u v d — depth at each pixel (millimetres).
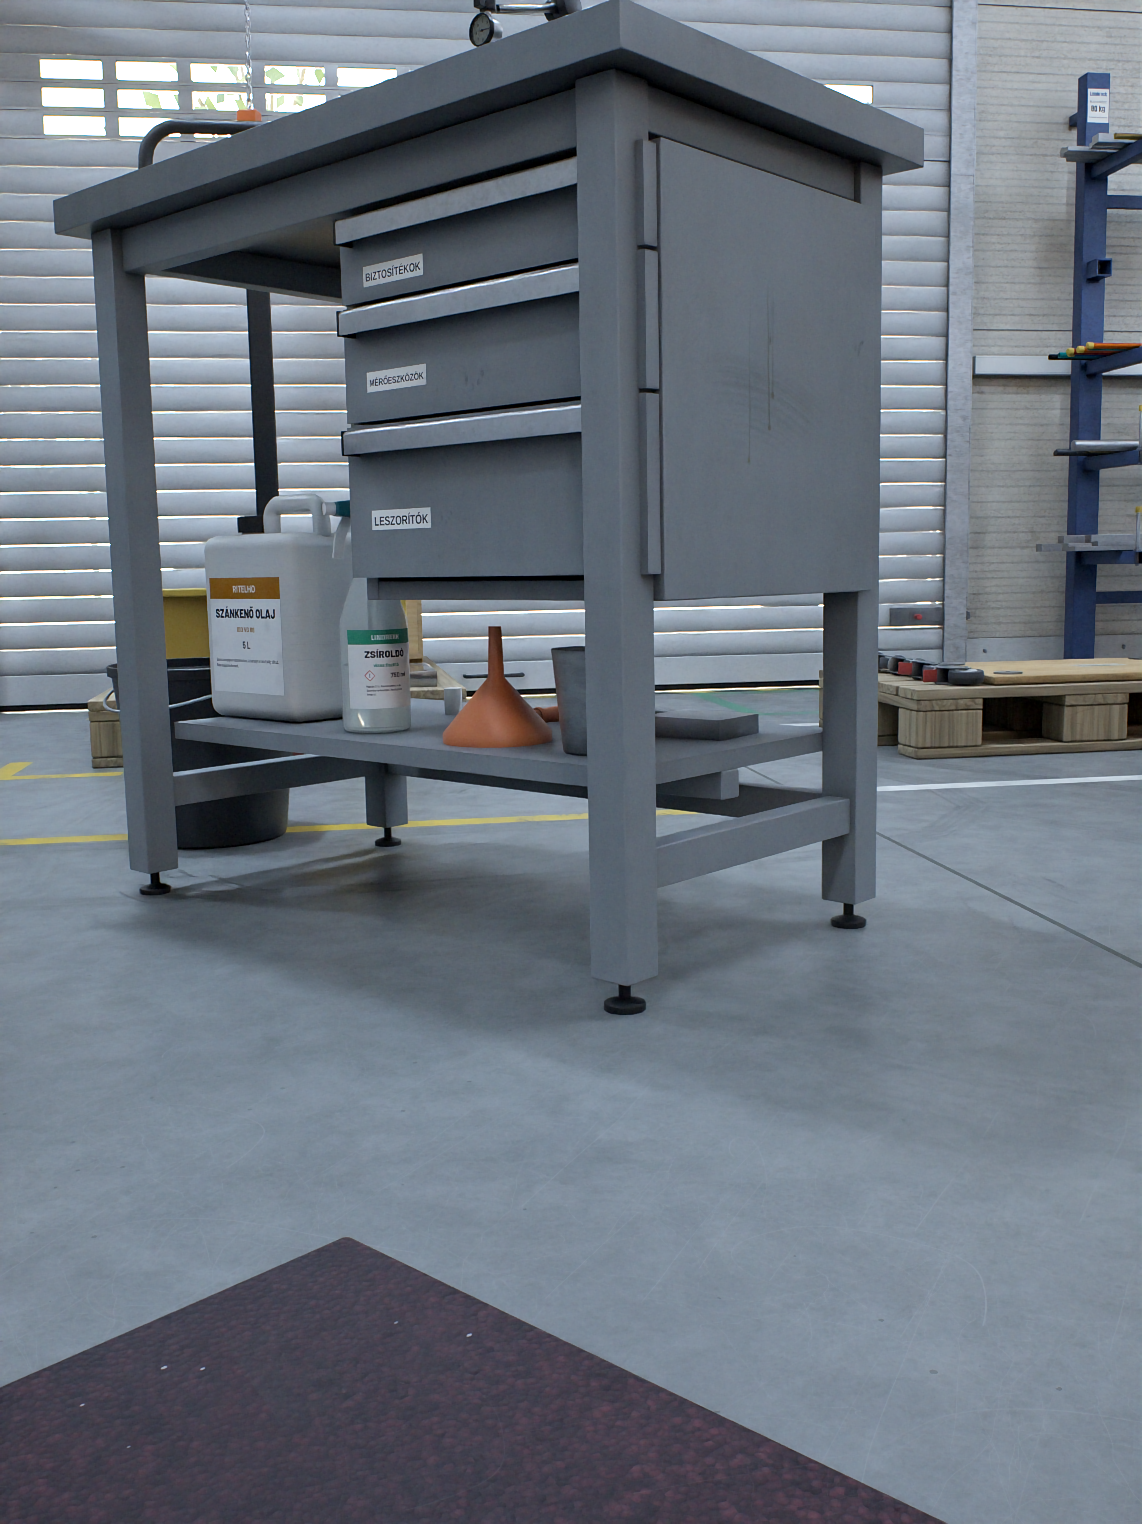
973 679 2973
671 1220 905
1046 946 1523
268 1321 753
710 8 4335
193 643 2960
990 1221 895
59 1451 643
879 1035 1249
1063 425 4743
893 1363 738
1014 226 4626
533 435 1305
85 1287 832
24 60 4058
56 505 4236
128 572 1773
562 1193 947
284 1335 738
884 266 4525
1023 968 1443
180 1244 884
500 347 1350
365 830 2268
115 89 4106
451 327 1389
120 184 1636
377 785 2117
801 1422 689
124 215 1658
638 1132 1046
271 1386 692
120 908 1772
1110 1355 741
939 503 4660
